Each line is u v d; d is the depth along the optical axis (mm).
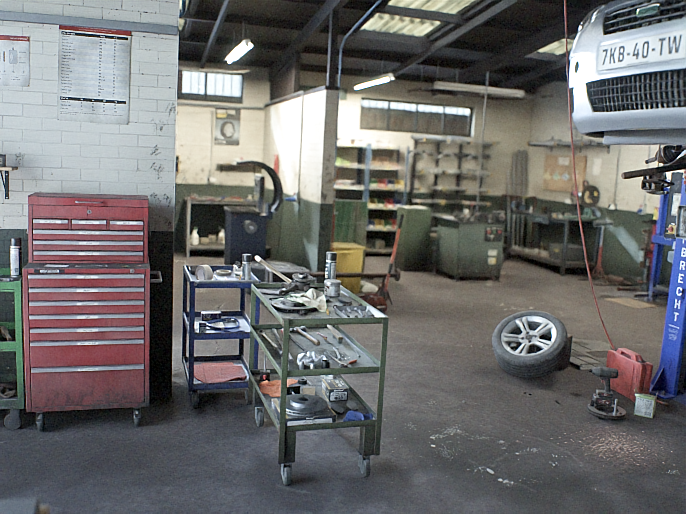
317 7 8076
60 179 3983
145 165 4122
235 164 10580
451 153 11620
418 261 10000
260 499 3141
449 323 6869
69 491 3093
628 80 2774
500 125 12087
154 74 4053
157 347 4321
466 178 12044
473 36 9113
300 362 3291
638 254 9602
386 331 3292
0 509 1571
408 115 12259
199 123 10474
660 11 2595
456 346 6010
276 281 7588
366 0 7807
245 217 8519
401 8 7980
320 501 3155
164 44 4043
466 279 9578
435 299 8049
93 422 3903
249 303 7294
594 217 10361
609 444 3979
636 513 3162
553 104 11601
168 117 4119
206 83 10510
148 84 4052
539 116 12010
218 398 4420
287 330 3134
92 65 3933
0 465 3292
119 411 4095
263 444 3752
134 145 4083
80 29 3881
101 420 3940
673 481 3514
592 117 3041
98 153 4026
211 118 10518
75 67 3906
